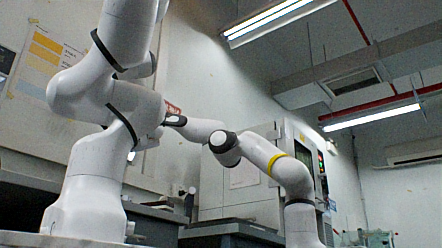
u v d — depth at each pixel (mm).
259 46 3832
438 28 2952
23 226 986
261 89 3592
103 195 644
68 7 1880
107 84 750
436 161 5167
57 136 1637
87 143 699
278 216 1825
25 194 904
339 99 5217
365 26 3843
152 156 2057
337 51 4223
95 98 740
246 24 2875
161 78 2305
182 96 2479
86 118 760
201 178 2252
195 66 2711
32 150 1505
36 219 959
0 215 1096
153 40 2378
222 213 2048
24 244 411
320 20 3765
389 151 5374
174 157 2248
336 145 4947
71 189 651
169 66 2447
